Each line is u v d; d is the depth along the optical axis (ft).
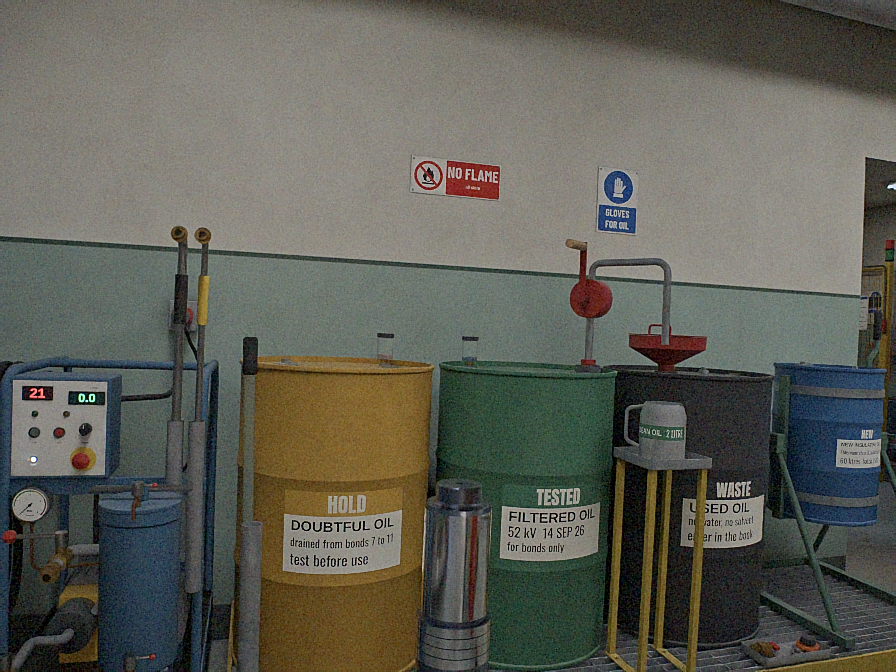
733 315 9.635
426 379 6.416
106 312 7.312
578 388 6.438
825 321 10.123
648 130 9.176
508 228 8.624
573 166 8.865
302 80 7.853
